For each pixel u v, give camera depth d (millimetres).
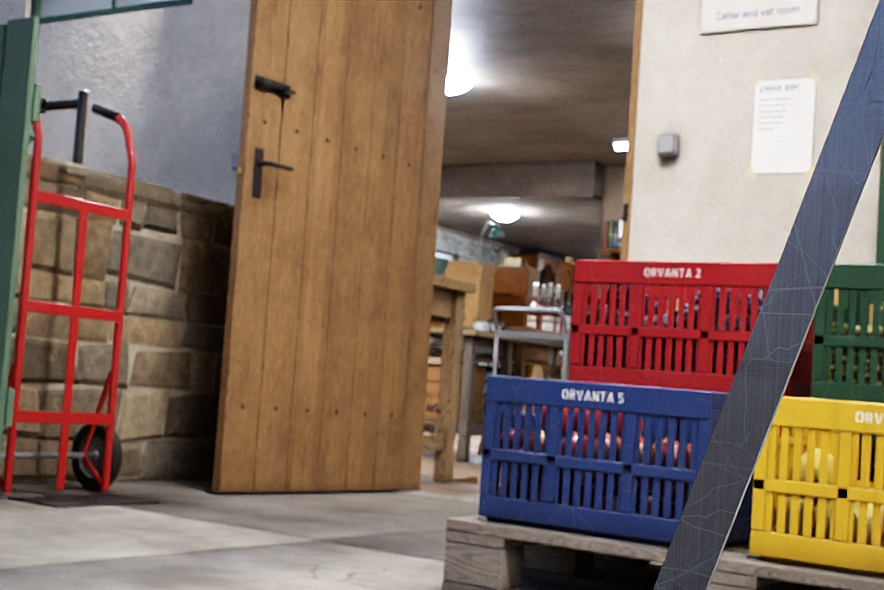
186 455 4798
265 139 4422
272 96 4445
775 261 4279
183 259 4770
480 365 13694
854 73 341
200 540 3097
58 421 3807
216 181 5705
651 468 2437
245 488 4374
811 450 2279
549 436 2562
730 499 349
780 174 4296
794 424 2296
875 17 339
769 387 346
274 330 4469
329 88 4667
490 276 7967
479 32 7282
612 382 2912
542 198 11114
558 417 2557
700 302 2818
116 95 6110
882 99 337
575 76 8084
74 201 3838
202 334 4865
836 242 340
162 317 4681
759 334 349
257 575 2626
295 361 4554
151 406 4642
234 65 5708
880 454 2214
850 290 2640
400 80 4976
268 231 4440
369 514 4063
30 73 3214
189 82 5852
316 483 4648
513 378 2619
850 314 2636
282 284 4496
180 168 5834
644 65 4606
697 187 4454
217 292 4940
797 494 2284
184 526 3349
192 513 3671
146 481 4578
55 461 4265
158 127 5935
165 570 2591
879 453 2215
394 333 4971
